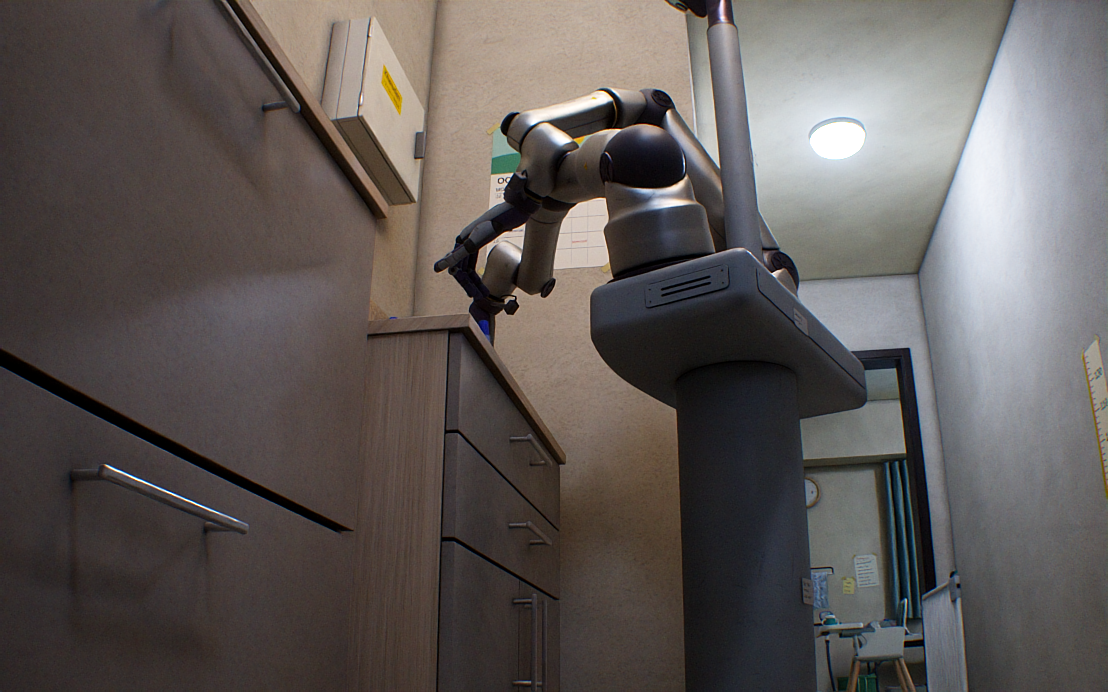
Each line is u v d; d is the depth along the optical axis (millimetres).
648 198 1169
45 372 597
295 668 940
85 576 622
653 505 1978
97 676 621
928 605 4413
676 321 1103
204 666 767
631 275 1159
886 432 8462
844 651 8137
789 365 1235
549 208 1572
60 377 613
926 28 3218
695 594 1157
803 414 1442
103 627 635
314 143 1079
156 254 743
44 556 580
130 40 706
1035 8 2845
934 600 4308
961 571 4459
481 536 1308
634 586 1926
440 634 1139
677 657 1859
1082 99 2562
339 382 1121
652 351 1187
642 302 1129
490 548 1353
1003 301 3584
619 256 1185
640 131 1188
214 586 799
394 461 1228
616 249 1189
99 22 663
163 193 756
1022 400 3413
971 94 3580
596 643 1899
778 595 1115
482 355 1373
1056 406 3032
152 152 740
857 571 8363
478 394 1344
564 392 2102
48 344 601
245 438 880
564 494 2021
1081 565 2818
